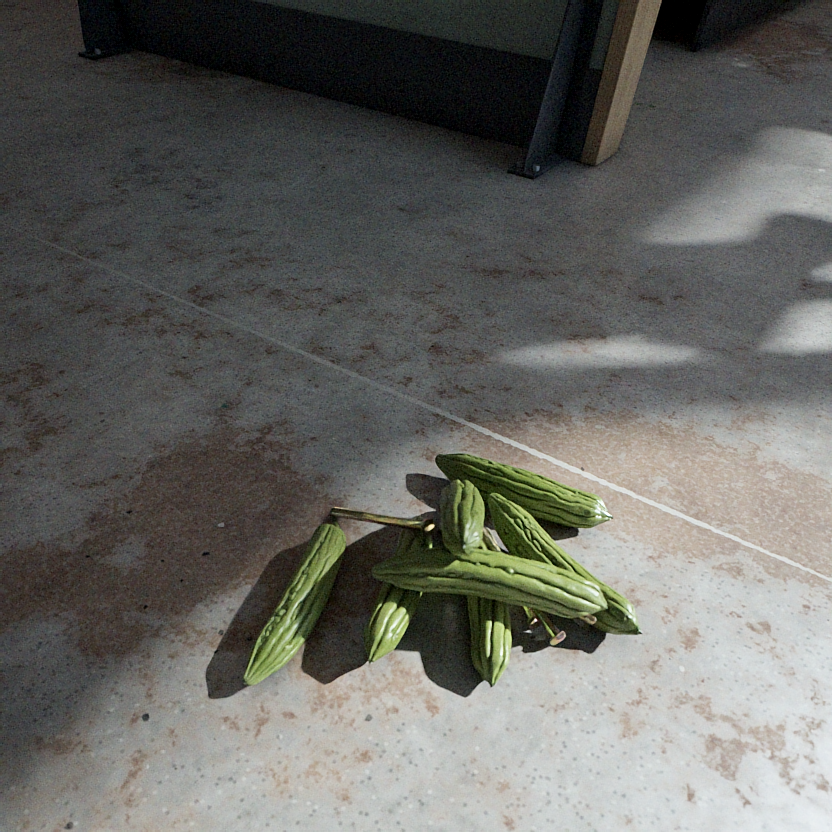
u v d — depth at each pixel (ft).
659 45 4.182
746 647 1.270
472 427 1.679
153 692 1.176
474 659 1.175
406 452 1.611
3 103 3.171
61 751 1.101
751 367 1.884
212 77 3.520
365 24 2.956
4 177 2.610
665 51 4.092
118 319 1.964
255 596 1.318
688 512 1.502
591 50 2.530
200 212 2.450
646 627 1.294
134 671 1.202
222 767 1.091
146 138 2.922
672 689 1.207
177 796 1.058
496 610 1.170
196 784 1.071
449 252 2.294
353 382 1.791
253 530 1.433
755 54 4.098
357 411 1.710
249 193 2.571
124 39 3.794
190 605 1.300
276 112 3.187
